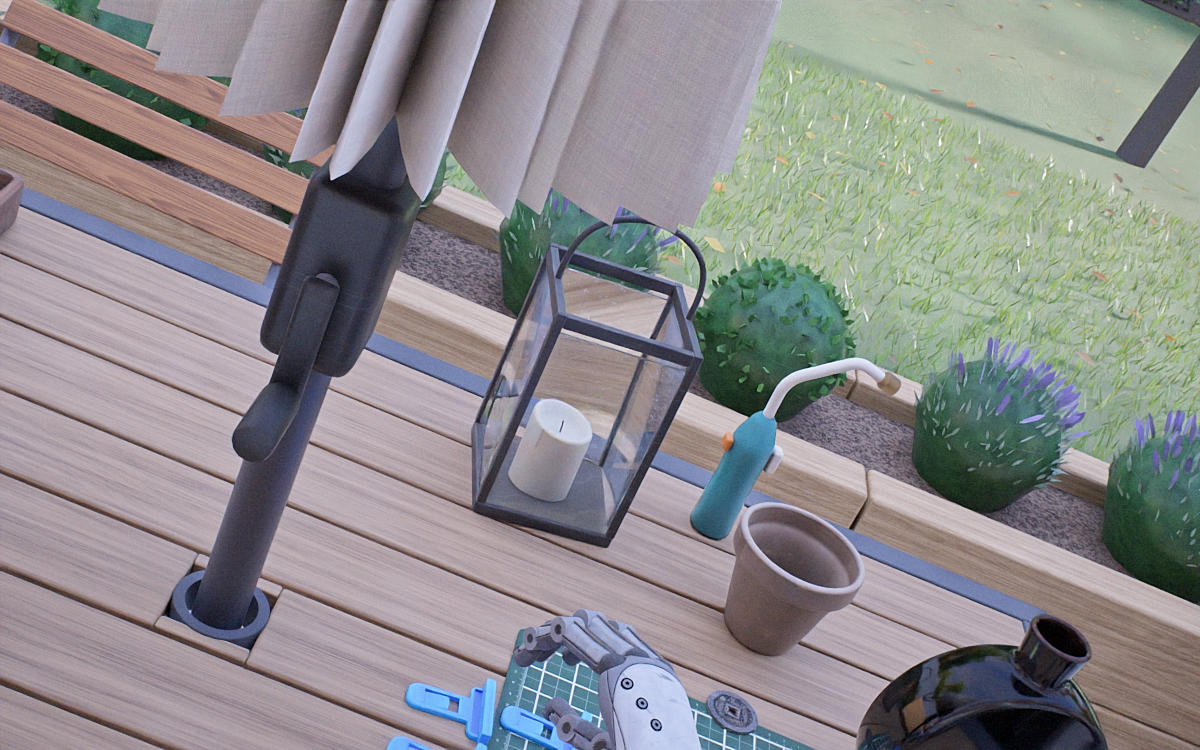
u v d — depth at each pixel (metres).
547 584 1.196
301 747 0.948
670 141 0.737
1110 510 2.505
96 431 1.141
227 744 0.926
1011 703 0.988
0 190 1.331
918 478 2.483
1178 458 2.437
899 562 1.445
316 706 0.983
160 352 1.265
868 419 2.606
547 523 1.252
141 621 0.991
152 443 1.155
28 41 2.547
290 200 1.699
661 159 0.742
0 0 2.599
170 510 1.095
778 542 1.261
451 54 0.664
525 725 1.037
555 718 0.953
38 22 1.700
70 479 1.082
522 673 1.088
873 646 1.301
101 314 1.280
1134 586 2.349
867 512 2.278
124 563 1.029
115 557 1.031
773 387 2.363
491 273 2.525
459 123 0.737
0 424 1.104
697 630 1.221
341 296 0.874
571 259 1.265
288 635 1.031
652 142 0.743
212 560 1.001
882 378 1.289
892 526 2.282
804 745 1.143
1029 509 2.546
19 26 1.700
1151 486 2.422
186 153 1.698
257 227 1.697
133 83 1.701
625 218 1.183
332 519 1.162
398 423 1.313
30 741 0.871
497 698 1.058
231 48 0.698
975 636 1.382
